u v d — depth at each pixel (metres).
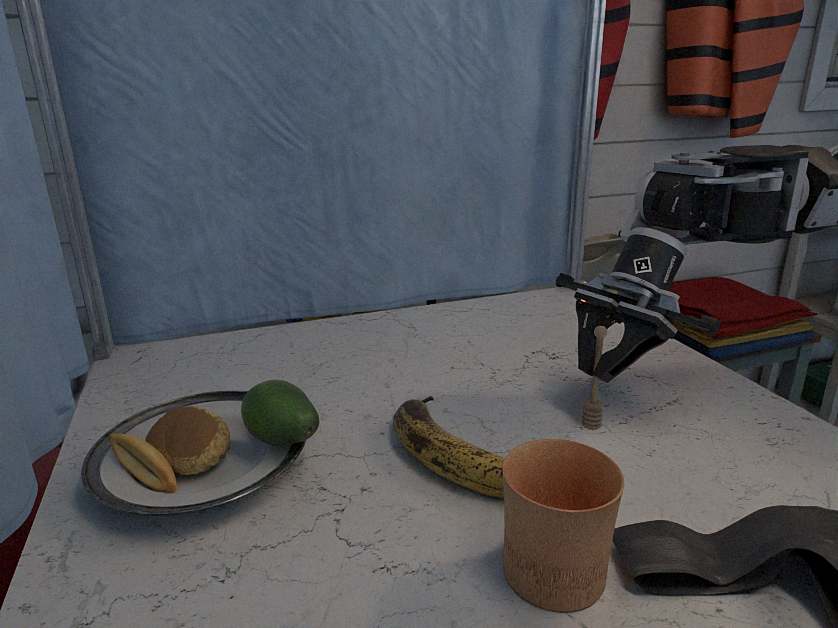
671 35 1.474
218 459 0.532
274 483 0.535
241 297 0.872
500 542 0.463
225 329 1.394
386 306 0.936
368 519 0.490
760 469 0.544
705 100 1.460
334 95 0.809
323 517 0.493
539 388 0.691
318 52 0.786
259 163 0.821
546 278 1.037
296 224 0.859
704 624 0.391
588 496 0.430
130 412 0.655
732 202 0.602
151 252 0.799
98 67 0.707
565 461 0.437
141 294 0.810
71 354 0.725
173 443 0.532
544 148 0.953
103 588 0.427
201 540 0.470
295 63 0.786
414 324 0.877
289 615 0.403
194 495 0.489
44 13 0.679
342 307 0.919
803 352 1.661
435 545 0.461
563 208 0.998
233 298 0.867
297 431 0.510
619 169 1.602
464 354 0.779
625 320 0.575
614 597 0.413
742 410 0.639
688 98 1.471
